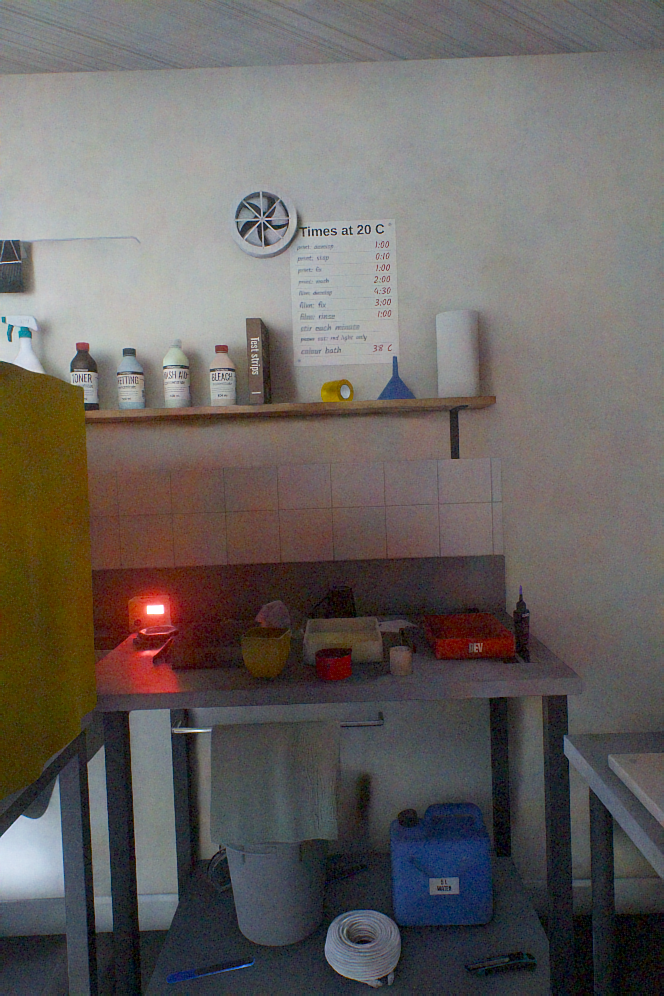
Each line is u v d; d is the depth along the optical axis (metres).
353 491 1.933
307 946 1.579
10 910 1.979
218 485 1.932
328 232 1.902
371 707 1.966
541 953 1.531
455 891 1.616
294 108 1.891
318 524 1.937
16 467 0.954
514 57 1.884
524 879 1.988
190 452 1.934
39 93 1.890
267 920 1.572
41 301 1.915
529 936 1.586
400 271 1.910
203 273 1.911
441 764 1.973
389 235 1.903
